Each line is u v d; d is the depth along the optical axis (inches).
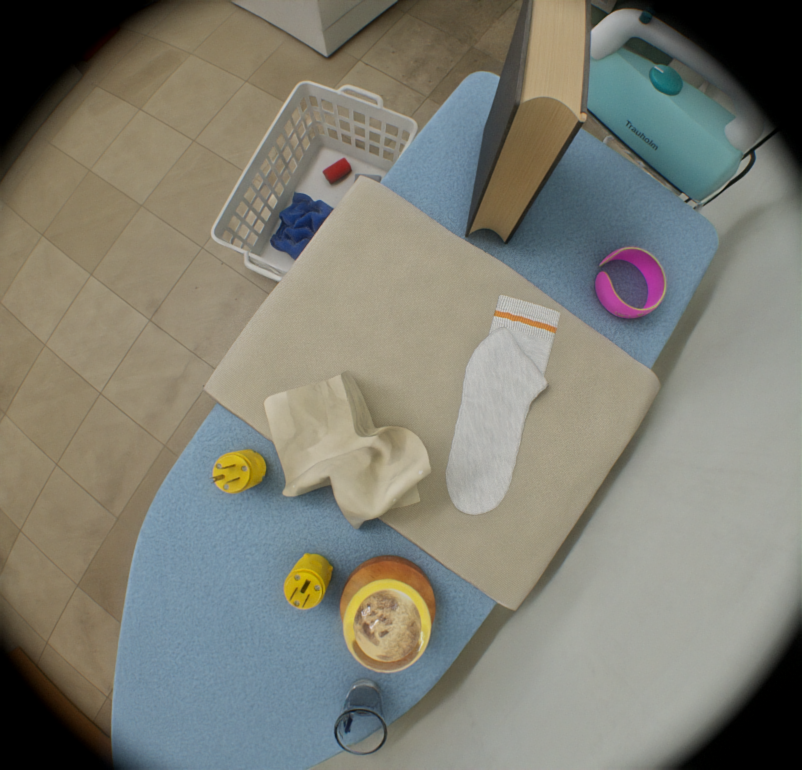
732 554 10.05
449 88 53.99
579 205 17.15
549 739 11.42
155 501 16.42
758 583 8.73
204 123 53.71
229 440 16.54
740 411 13.08
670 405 17.52
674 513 13.25
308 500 16.39
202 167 53.27
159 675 15.91
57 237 52.74
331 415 15.96
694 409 15.69
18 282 52.36
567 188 17.20
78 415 51.19
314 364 16.62
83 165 53.43
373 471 14.77
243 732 15.77
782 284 14.35
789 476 9.69
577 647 13.30
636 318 16.85
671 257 17.02
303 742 15.75
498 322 16.63
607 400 16.49
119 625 49.49
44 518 50.33
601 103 17.00
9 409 51.24
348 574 16.21
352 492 13.74
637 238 17.07
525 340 16.56
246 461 14.58
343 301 16.78
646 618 11.45
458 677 18.88
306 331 16.70
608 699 10.61
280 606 16.13
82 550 50.10
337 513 16.36
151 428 51.10
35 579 49.79
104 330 51.89
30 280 52.37
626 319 16.84
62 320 51.99
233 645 16.02
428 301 16.78
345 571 16.22
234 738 15.75
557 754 10.70
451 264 16.83
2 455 50.84
